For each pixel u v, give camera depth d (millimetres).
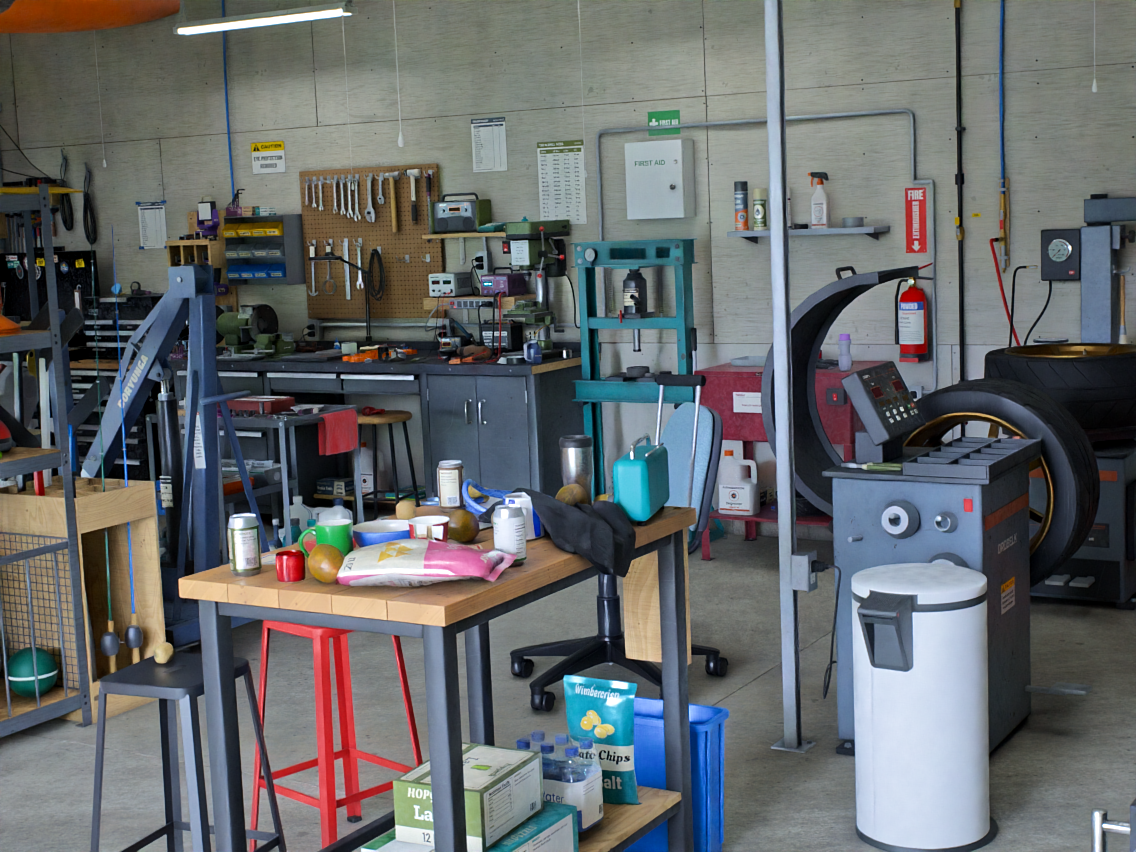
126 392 6688
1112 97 7330
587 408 8411
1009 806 4649
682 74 8366
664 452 4060
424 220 9251
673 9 8345
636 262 8153
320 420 7044
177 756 4155
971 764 4329
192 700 3788
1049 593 6835
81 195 10601
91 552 6196
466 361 8505
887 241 7937
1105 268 7200
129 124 10313
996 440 5304
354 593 3338
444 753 3275
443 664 3250
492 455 8446
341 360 8969
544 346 8642
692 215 8396
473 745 3743
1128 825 2298
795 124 8096
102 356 10249
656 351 8645
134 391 6665
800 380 6065
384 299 9462
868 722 4378
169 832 4196
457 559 3313
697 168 8392
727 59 8232
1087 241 7224
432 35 9095
